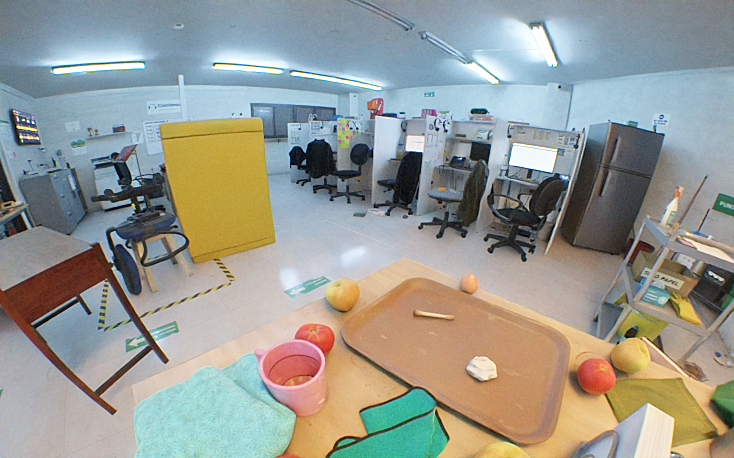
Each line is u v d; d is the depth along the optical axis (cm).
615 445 15.5
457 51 265.7
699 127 138.0
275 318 143.2
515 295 170.9
